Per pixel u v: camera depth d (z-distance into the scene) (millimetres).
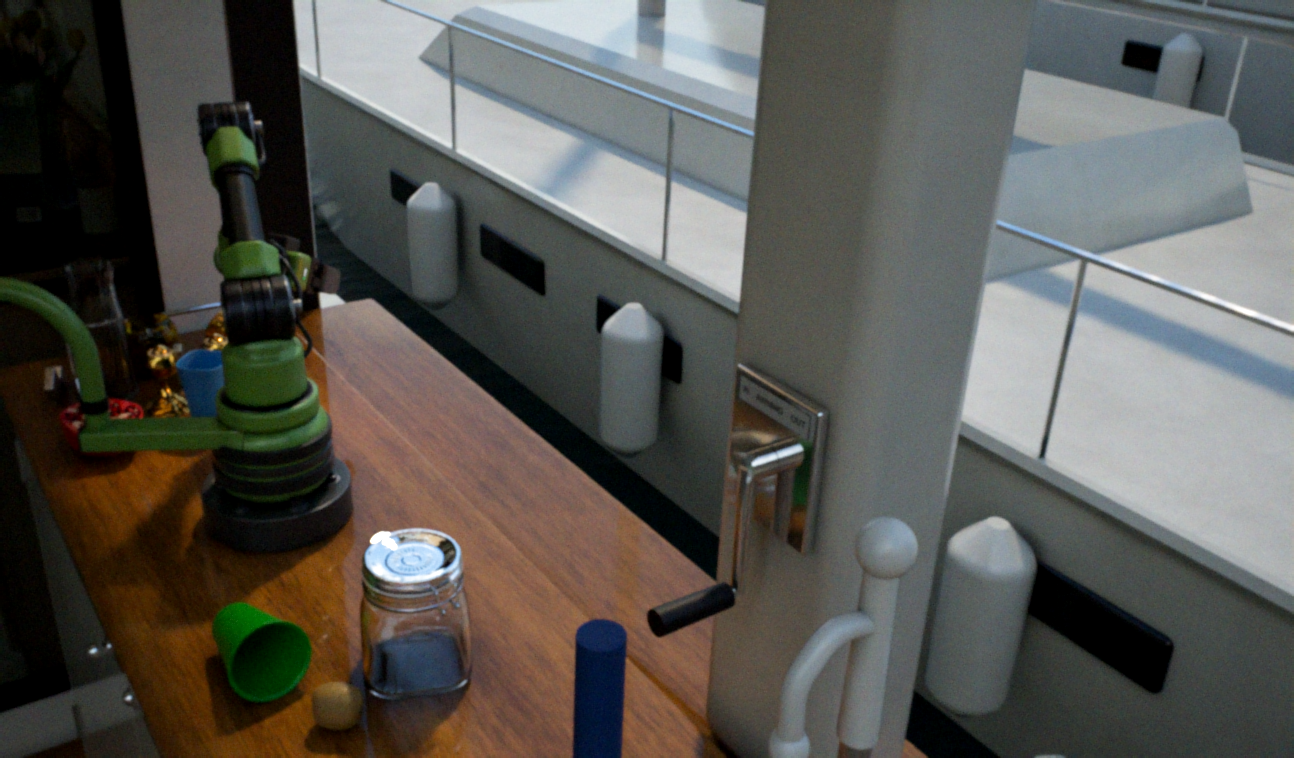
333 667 1252
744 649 1155
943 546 3576
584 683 667
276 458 1399
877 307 913
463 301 6167
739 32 6745
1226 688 2890
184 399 1753
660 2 7098
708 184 5465
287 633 1239
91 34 2776
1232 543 2923
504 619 1335
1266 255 4886
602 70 6077
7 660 2528
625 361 4429
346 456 1644
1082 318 4191
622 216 5012
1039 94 5564
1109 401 3605
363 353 2085
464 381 2002
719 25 6928
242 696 1182
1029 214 4606
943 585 3266
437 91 6925
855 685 831
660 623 1025
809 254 949
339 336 2145
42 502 1762
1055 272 4601
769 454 1020
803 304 969
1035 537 3271
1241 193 5368
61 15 3019
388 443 1681
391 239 6746
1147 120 5177
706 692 1329
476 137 6051
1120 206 4904
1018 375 3745
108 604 1332
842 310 932
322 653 1272
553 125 6336
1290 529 2992
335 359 2059
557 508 1657
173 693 1208
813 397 984
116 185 2683
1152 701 3081
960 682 3296
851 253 909
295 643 1231
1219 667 2893
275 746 1147
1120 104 5442
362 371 2021
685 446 4693
